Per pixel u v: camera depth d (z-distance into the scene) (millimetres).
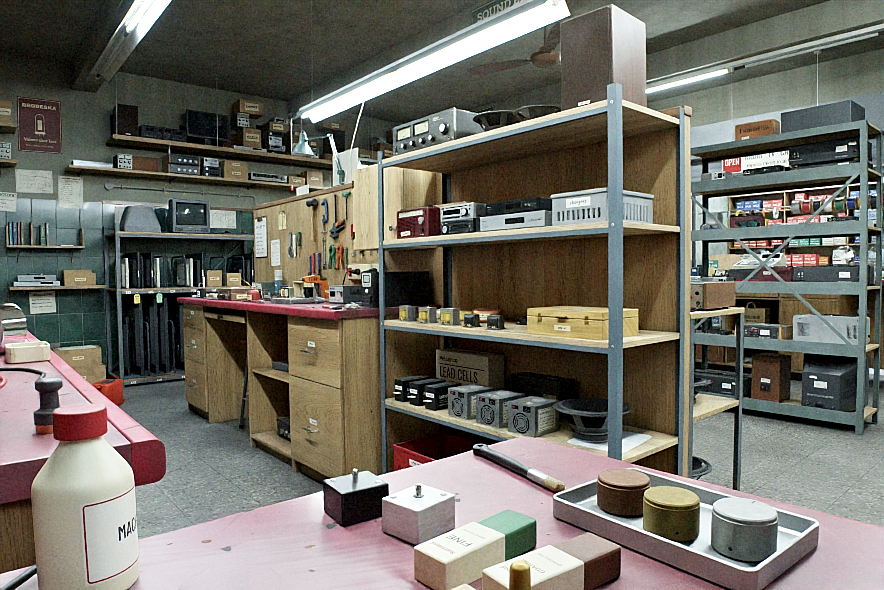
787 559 381
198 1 4231
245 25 4679
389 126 7776
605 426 1852
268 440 3248
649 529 437
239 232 6496
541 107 1937
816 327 3765
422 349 2812
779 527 441
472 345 2710
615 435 1673
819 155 3636
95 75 4884
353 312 2546
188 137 6084
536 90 6449
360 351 2585
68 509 341
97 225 5571
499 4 4169
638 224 1725
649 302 2015
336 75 5941
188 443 3463
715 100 6366
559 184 2295
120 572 360
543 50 3931
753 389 4025
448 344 2834
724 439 3422
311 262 3880
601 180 2146
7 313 1132
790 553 384
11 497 471
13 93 5083
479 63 5649
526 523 422
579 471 595
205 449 3343
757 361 3999
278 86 6254
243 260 5979
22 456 488
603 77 1736
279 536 451
